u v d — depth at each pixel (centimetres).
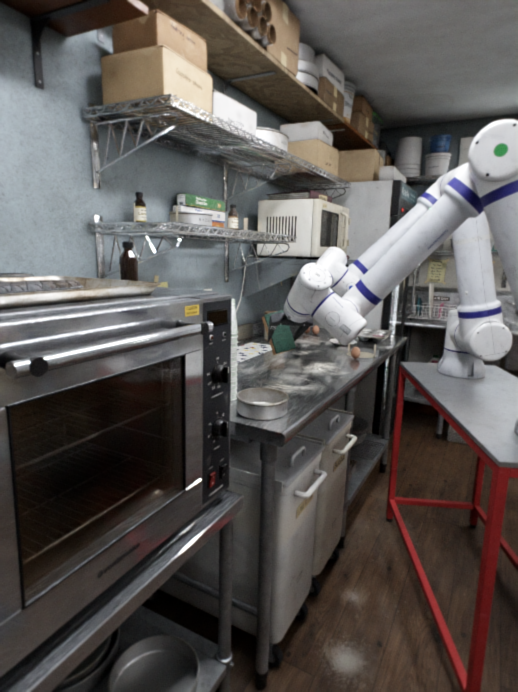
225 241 224.3
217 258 220.5
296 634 166.4
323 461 169.0
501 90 289.8
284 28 192.0
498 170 104.8
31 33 126.9
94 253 154.5
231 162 219.7
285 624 150.4
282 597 145.2
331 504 181.7
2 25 120.3
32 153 131.1
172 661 130.8
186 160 191.4
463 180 122.5
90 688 121.8
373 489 270.0
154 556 98.6
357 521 237.1
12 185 127.0
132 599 87.5
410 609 179.8
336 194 289.4
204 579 157.6
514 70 259.5
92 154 148.6
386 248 187.2
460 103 314.7
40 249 136.6
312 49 218.9
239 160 216.2
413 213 185.2
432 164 345.4
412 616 176.4
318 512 173.6
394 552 213.5
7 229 127.1
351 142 314.1
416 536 226.2
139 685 123.7
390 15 203.1
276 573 142.4
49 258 139.6
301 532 152.9
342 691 145.8
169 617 172.5
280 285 287.0
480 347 174.8
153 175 175.1
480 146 105.4
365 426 271.9
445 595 187.9
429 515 244.8
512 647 164.6
